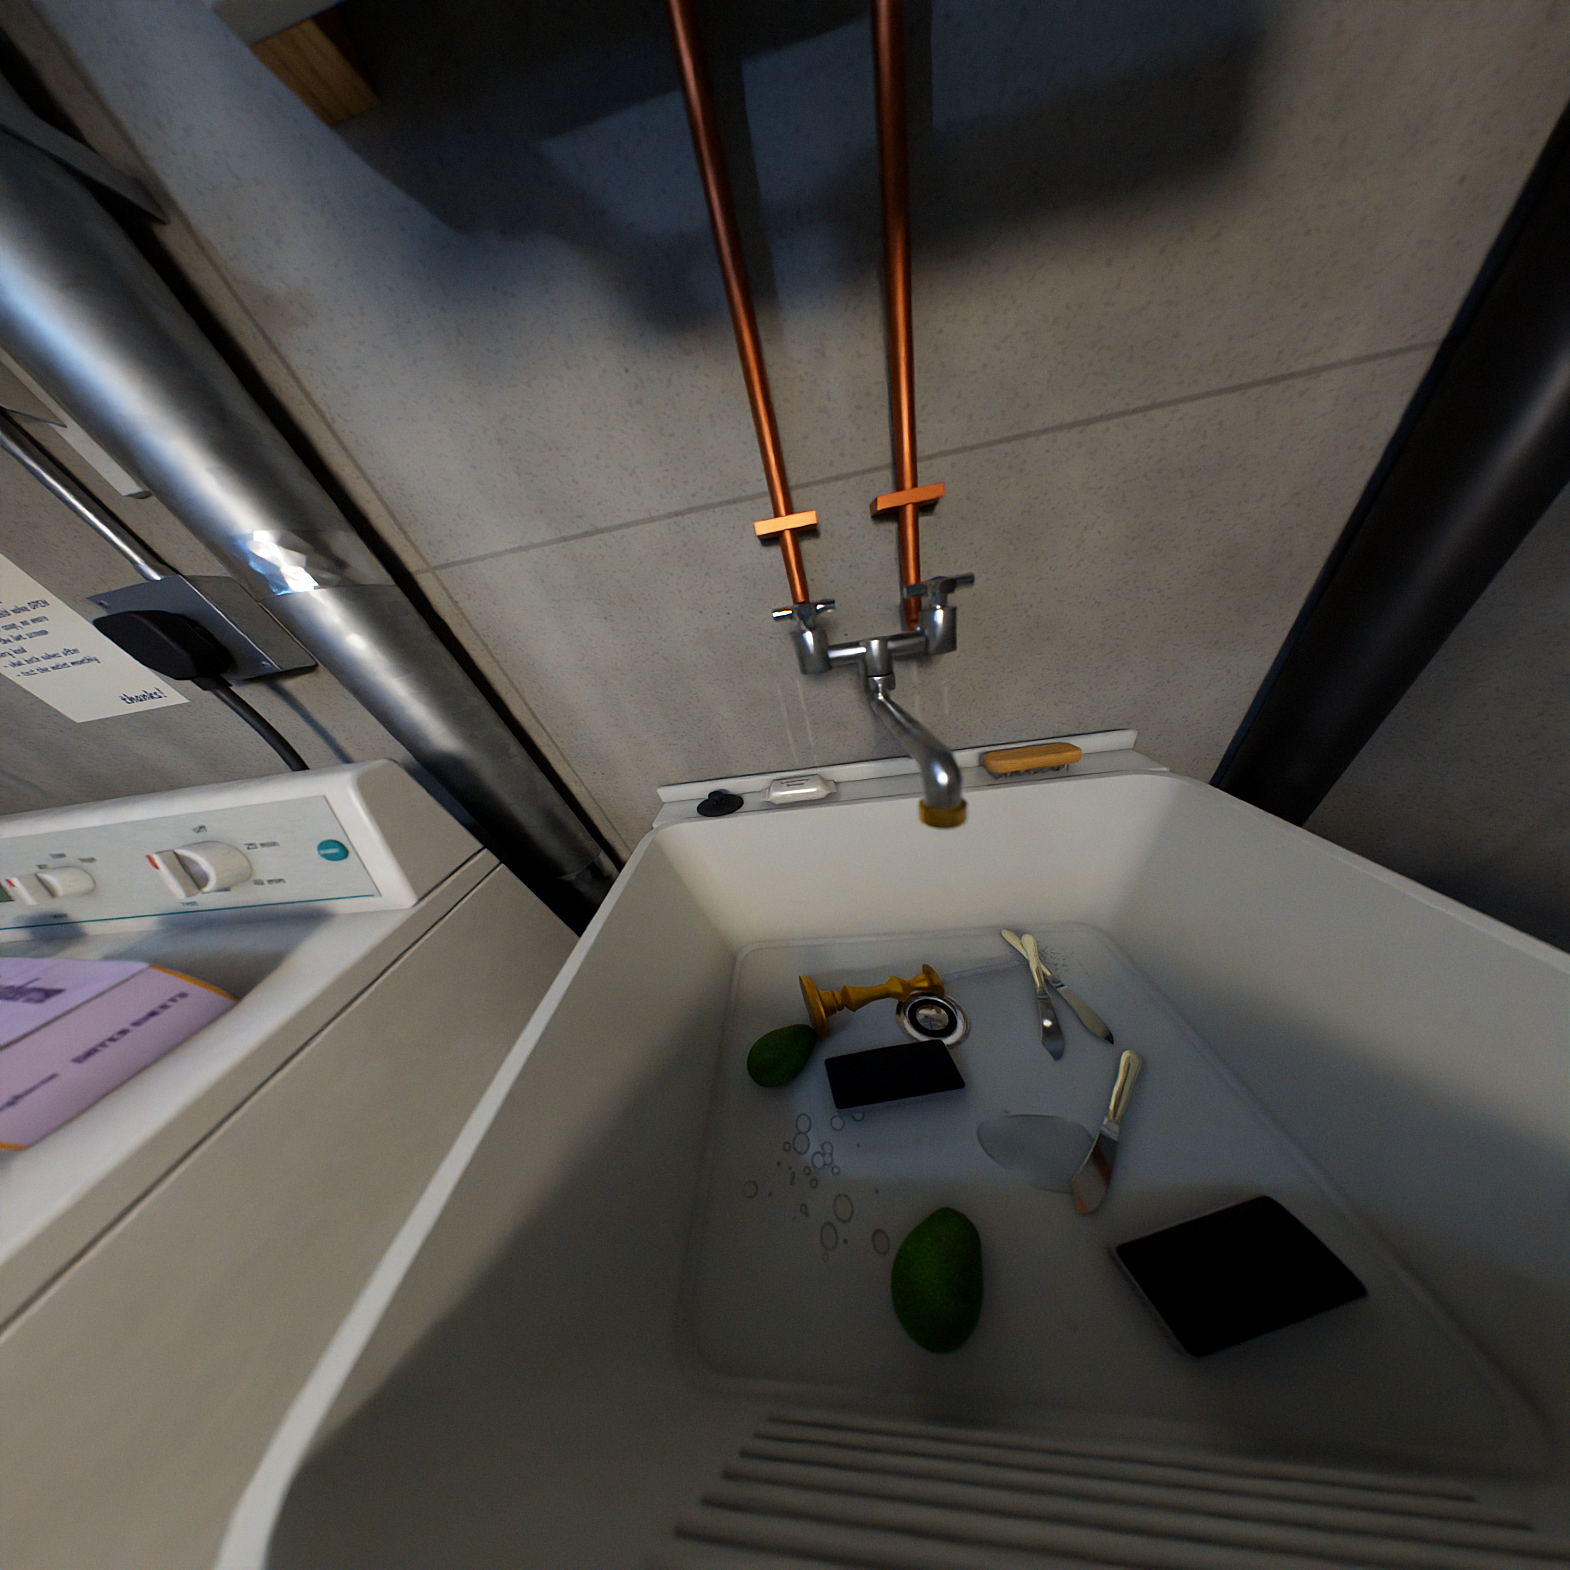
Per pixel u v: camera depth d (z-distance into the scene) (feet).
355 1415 0.507
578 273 0.946
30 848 1.223
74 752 1.944
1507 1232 0.775
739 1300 1.061
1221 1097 1.263
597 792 1.974
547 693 1.643
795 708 1.642
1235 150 0.812
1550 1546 0.544
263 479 1.019
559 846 1.821
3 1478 0.518
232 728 1.817
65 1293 0.577
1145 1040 1.437
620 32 0.760
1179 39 0.743
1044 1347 0.923
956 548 1.266
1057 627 1.404
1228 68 0.759
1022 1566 0.472
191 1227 0.687
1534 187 0.825
